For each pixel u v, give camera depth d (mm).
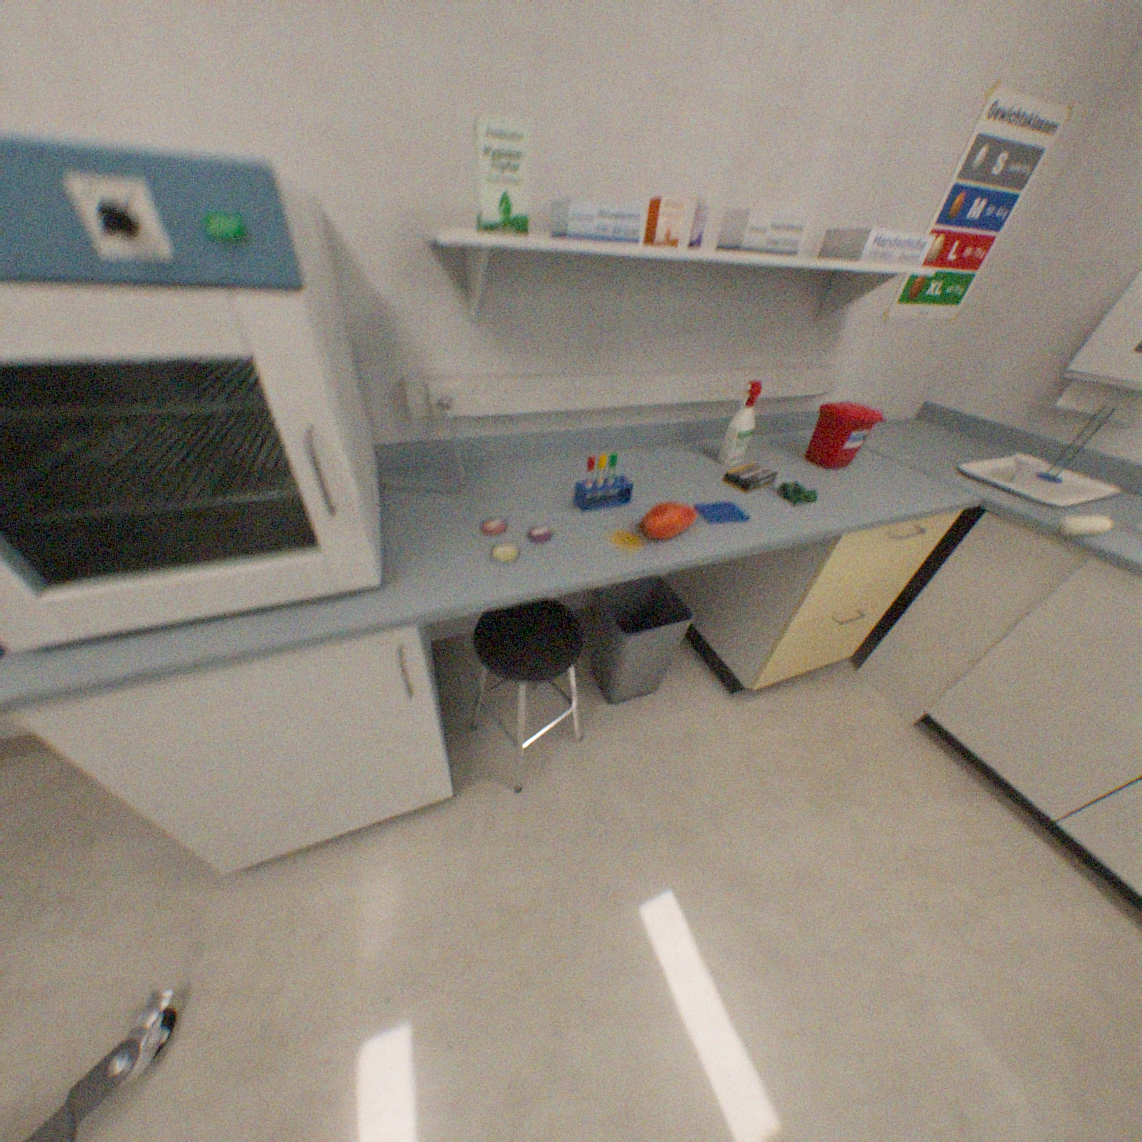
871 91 1094
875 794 1412
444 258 985
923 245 1181
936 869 1244
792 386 1521
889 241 1135
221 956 1014
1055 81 1251
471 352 1126
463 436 1255
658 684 1657
